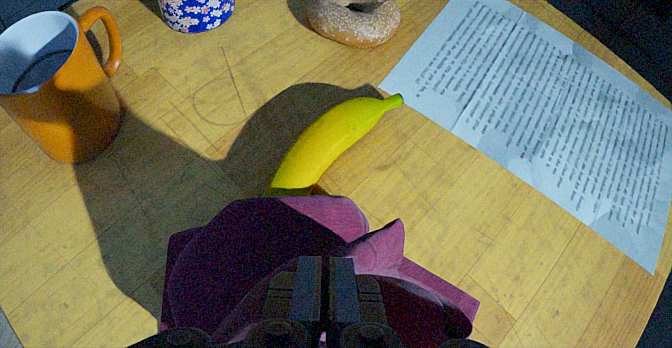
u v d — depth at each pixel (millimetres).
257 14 395
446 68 374
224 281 250
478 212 314
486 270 295
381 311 98
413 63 374
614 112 364
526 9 420
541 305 283
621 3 1587
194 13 360
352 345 77
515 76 375
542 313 281
